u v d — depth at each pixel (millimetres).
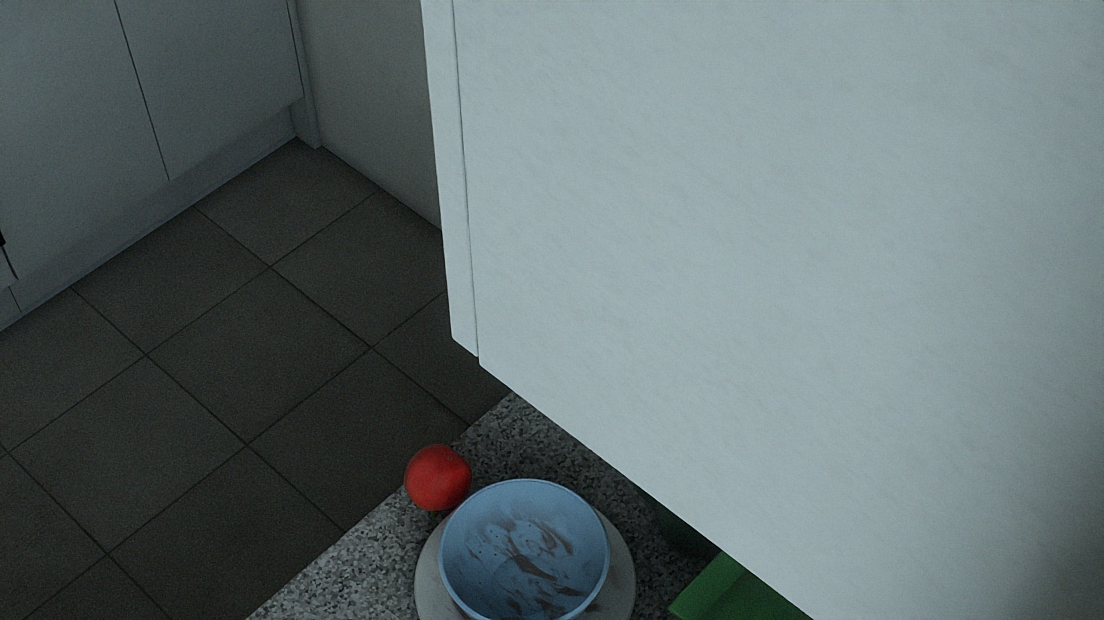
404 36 2447
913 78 347
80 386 2534
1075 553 410
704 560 1264
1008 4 314
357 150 2840
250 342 2598
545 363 582
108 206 2570
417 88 2521
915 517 457
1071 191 333
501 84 482
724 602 970
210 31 2529
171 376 2549
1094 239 336
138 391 2526
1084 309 352
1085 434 378
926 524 455
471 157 526
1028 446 397
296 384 2534
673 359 507
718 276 457
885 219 384
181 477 2405
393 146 2718
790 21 366
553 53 450
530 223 524
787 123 390
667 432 542
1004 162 342
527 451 1343
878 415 439
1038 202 342
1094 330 353
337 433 2463
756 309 452
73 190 2485
